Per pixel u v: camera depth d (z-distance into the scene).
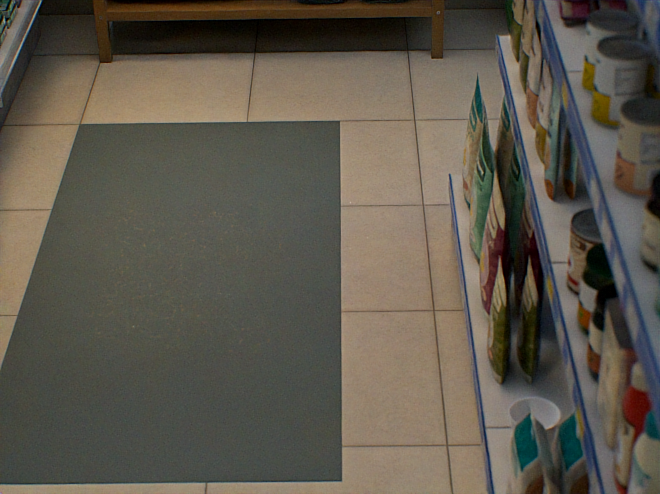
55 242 3.413
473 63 4.212
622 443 1.890
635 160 1.872
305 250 3.364
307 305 3.174
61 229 3.462
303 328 3.101
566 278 2.369
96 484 2.693
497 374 2.694
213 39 4.386
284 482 2.689
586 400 2.098
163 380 2.955
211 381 2.949
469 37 4.368
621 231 1.829
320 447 2.769
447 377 2.951
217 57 4.277
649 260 1.738
